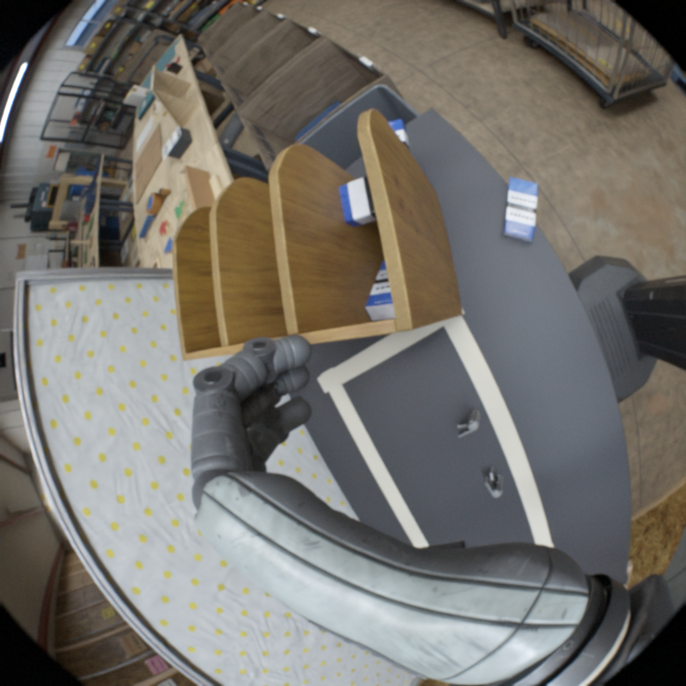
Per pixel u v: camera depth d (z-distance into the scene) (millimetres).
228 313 300
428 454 547
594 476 364
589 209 850
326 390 650
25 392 214
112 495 282
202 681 133
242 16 1133
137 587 214
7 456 2335
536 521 429
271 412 174
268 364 143
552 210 953
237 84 1246
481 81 954
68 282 354
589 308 745
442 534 541
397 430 576
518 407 452
